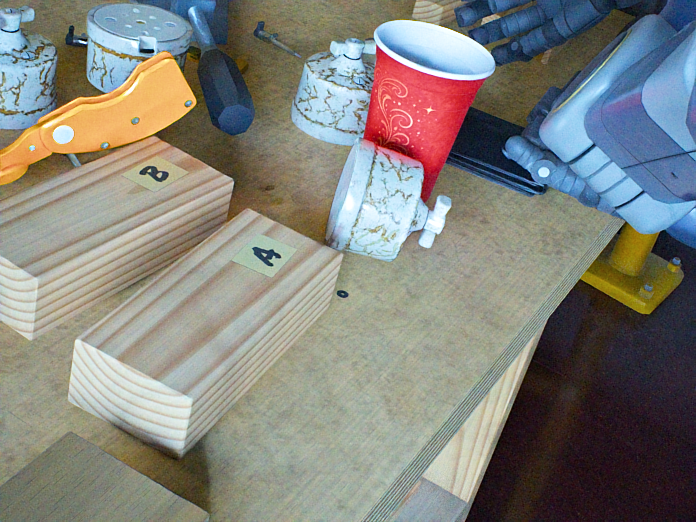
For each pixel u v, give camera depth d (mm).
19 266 547
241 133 796
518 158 727
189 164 666
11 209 585
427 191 752
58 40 852
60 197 605
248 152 776
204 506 498
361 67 815
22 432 510
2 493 453
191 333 535
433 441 586
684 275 2681
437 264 712
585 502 1933
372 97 728
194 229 650
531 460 1992
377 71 715
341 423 566
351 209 654
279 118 829
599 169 600
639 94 479
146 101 665
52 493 459
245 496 509
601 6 853
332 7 1043
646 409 2198
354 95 798
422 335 645
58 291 561
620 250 2551
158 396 504
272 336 567
